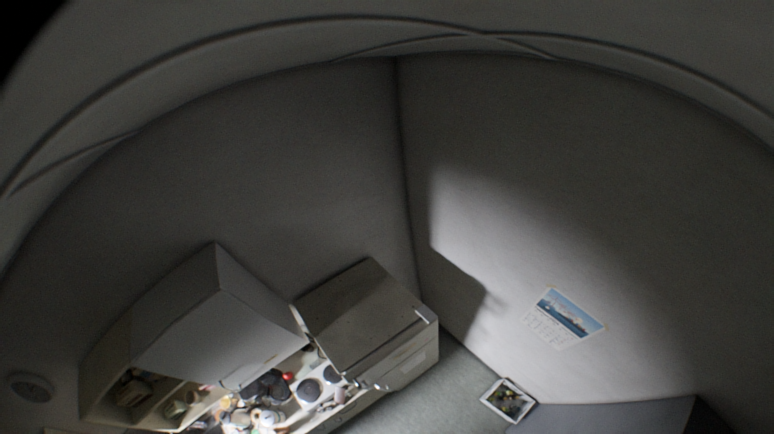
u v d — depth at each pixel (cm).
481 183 72.6
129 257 31.0
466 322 178.7
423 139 75.6
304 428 105.3
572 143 41.8
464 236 102.3
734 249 26.4
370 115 66.2
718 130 17.0
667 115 22.7
